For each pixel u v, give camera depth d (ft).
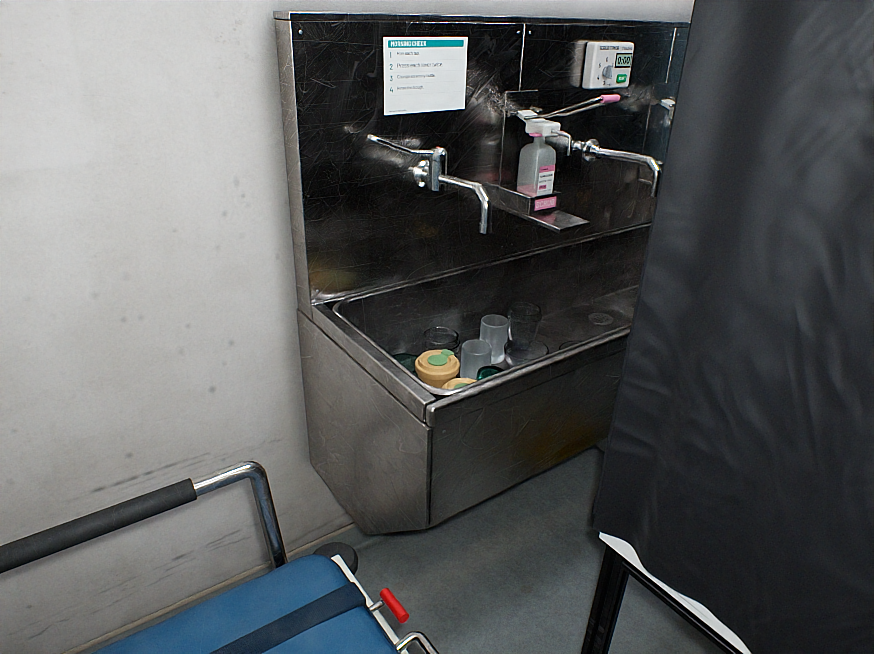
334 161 4.117
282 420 5.061
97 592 4.680
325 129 3.988
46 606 4.468
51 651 4.644
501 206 5.084
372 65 3.996
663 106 5.838
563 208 5.615
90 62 3.306
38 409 3.884
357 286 4.638
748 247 2.122
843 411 2.010
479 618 5.558
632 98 5.561
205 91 3.714
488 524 6.582
